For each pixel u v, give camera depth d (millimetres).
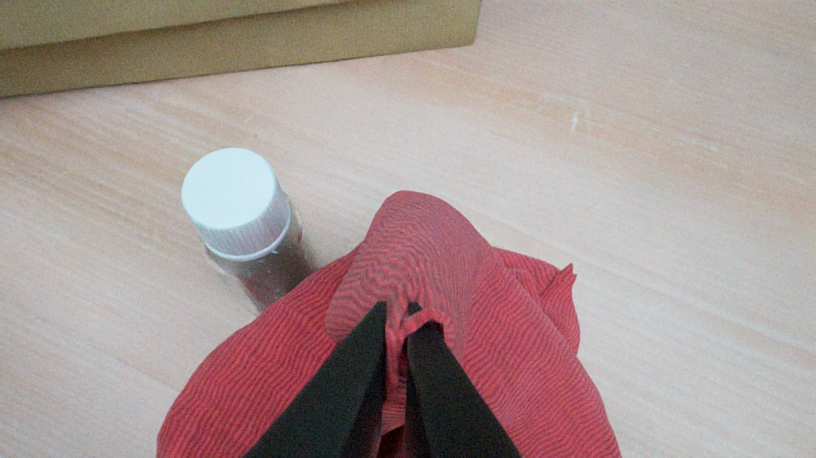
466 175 302
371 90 324
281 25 299
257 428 219
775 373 262
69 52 294
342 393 75
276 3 275
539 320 236
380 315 95
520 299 237
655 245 287
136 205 293
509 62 333
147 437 248
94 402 253
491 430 69
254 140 310
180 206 293
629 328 270
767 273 282
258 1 272
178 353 263
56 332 266
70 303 272
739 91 326
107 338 265
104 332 266
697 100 323
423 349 85
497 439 68
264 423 219
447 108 319
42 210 291
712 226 292
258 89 323
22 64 296
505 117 317
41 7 249
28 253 282
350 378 78
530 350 227
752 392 258
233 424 217
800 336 269
